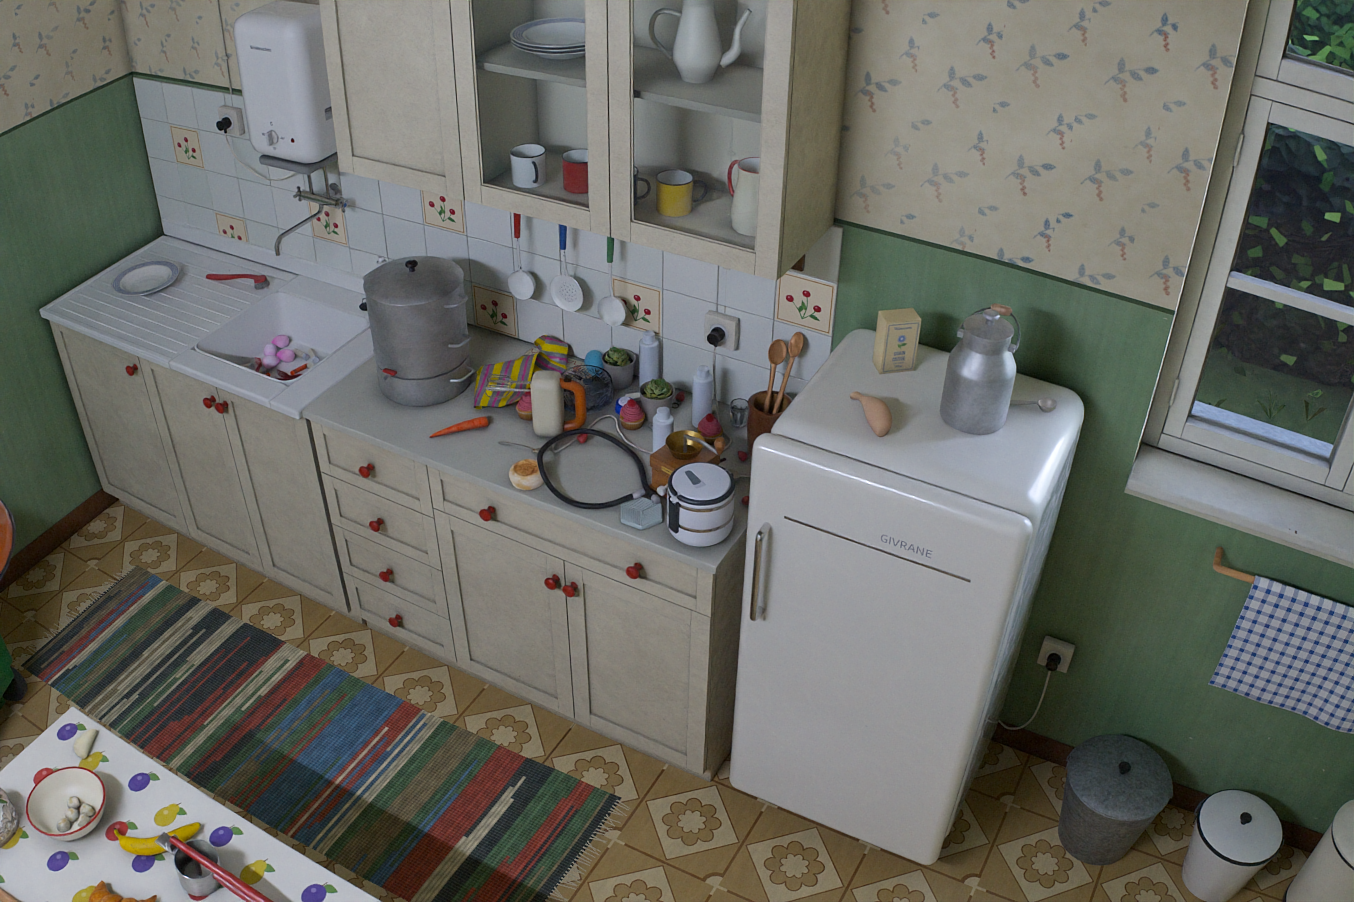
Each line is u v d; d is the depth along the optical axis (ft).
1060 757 10.541
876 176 8.374
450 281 9.730
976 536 7.257
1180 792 10.047
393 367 9.929
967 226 8.237
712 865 9.788
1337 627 8.071
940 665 7.997
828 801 9.420
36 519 12.369
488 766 10.571
